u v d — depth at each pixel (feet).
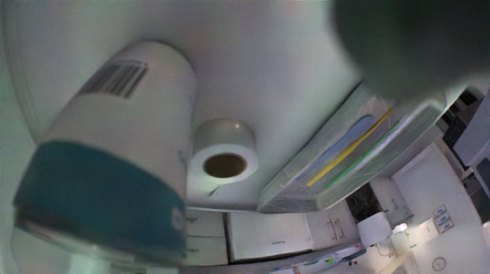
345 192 0.791
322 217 4.019
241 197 0.747
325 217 4.071
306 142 0.546
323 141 0.466
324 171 0.656
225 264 2.257
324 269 4.992
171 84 0.192
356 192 3.905
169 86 0.187
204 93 0.355
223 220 2.948
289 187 0.753
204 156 0.376
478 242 3.685
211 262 2.176
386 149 0.647
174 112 0.180
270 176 0.656
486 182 0.876
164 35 0.245
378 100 0.461
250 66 0.332
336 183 0.831
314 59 0.342
